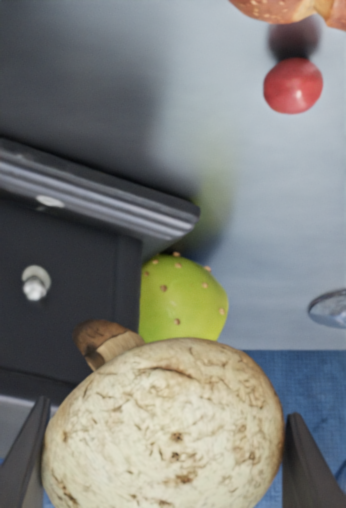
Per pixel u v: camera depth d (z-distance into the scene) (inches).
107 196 17.53
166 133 16.60
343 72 15.01
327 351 30.49
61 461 7.76
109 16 13.92
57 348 16.59
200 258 20.97
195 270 20.07
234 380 7.80
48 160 16.96
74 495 7.76
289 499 8.36
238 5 11.91
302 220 19.35
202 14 13.85
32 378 15.99
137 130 16.54
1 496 7.29
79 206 17.43
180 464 7.49
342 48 14.49
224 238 20.10
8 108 16.01
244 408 7.73
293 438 8.34
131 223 17.97
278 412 8.17
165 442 7.47
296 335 24.93
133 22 14.03
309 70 14.06
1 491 7.34
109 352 8.79
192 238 20.12
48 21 14.04
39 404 8.45
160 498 7.59
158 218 18.07
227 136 16.66
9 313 16.32
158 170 17.70
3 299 16.35
